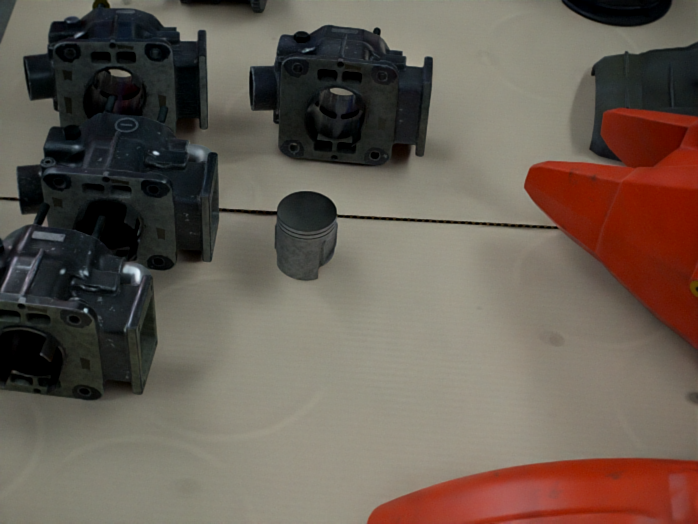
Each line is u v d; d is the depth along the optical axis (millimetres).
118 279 993
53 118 1271
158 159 1096
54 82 1210
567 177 1111
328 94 1283
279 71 1214
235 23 1411
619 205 1071
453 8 1458
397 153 1261
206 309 1100
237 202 1194
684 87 1298
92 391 1011
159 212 1080
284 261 1125
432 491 920
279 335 1084
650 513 842
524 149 1278
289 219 1096
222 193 1202
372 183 1225
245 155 1245
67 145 1099
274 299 1113
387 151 1222
